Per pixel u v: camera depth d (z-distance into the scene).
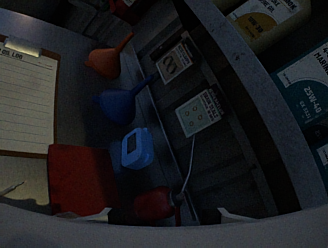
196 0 0.268
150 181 0.501
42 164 0.299
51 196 0.272
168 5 0.696
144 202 0.396
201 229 0.064
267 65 0.455
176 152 0.609
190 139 0.570
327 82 0.193
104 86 0.549
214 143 0.543
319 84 0.201
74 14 1.363
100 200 0.342
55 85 0.402
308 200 0.159
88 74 0.517
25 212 0.065
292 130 0.179
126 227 0.067
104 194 0.356
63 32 0.509
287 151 0.181
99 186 0.357
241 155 0.484
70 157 0.337
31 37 0.398
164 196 0.383
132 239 0.056
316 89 0.204
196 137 0.558
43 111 0.346
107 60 0.552
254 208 0.438
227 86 0.528
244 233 0.057
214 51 0.559
